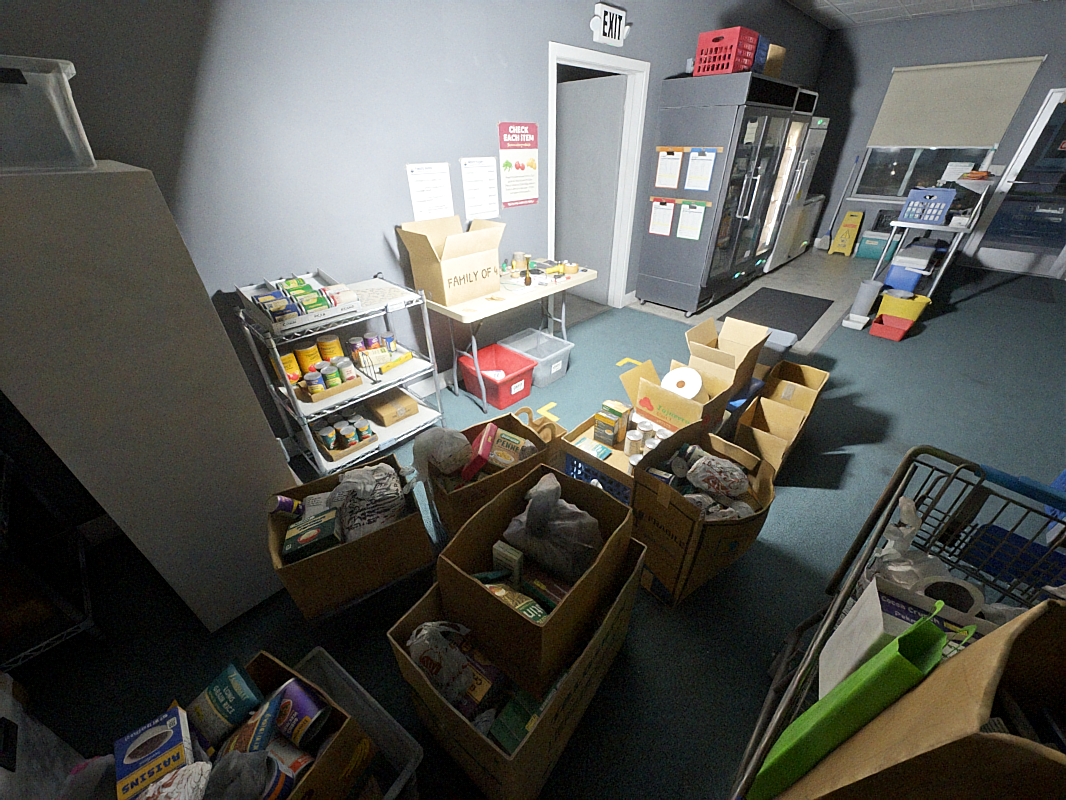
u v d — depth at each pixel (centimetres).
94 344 99.5
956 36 515.1
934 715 44.5
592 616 113.4
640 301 454.3
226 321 192.9
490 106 249.4
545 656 91.7
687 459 154.0
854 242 656.8
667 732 128.2
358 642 151.3
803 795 57.6
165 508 123.6
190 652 148.4
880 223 627.5
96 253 94.2
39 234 87.3
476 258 231.1
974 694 42.2
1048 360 341.6
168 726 78.6
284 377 175.4
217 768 72.8
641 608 162.0
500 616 93.6
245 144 174.3
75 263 92.5
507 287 259.3
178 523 127.8
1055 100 490.2
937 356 348.2
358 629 149.5
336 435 220.6
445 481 154.7
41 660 146.3
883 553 93.5
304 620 131.5
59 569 161.3
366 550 129.7
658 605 163.1
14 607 137.0
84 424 103.6
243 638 152.6
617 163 379.4
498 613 93.4
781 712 59.9
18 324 89.8
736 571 175.8
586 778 119.0
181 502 126.2
